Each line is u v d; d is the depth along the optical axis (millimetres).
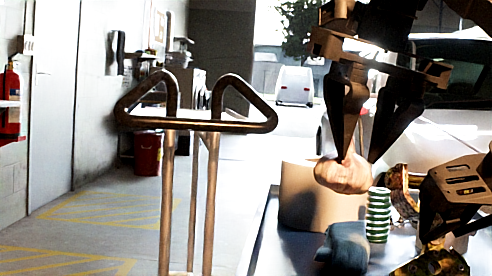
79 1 4642
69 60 4526
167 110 1389
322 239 841
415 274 595
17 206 3681
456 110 2466
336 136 529
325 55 480
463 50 4202
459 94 4851
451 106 2650
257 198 5087
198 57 11191
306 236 853
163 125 1215
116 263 3018
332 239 703
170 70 7552
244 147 9137
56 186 4418
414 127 2101
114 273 2857
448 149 1767
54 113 4277
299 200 892
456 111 2429
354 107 503
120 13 5993
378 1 523
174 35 9590
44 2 3896
